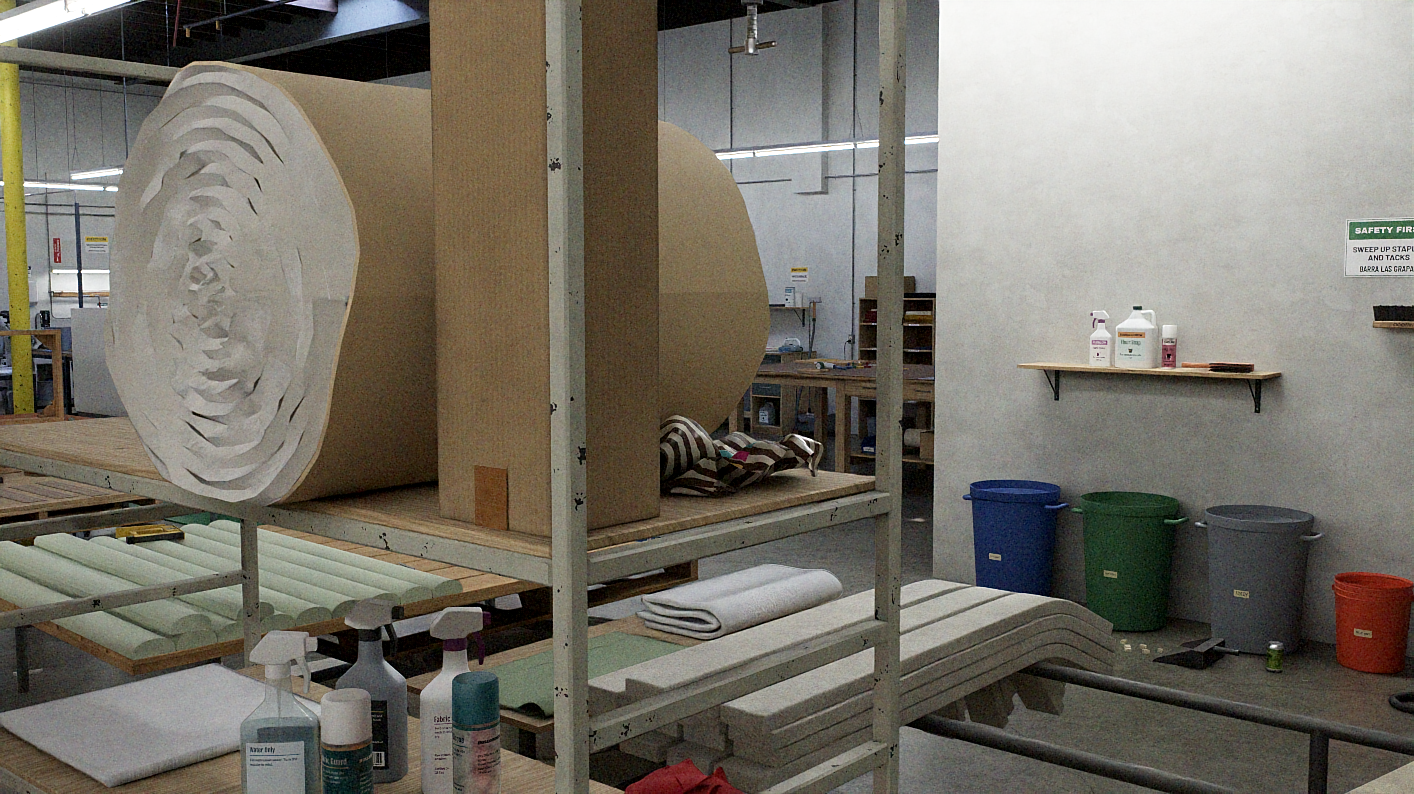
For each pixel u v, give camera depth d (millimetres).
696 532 1320
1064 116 6605
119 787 1952
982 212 6940
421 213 1350
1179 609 6383
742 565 7592
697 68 15225
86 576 3445
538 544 1199
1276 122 5943
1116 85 6419
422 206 1355
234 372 1418
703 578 7262
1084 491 6665
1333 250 5821
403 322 1325
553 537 1182
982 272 6962
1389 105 5636
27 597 3420
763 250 14764
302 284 1315
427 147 1404
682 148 1758
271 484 1371
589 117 1229
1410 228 5612
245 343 1397
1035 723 4872
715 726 2776
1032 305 6786
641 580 4511
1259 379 6060
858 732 2926
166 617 3055
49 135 18661
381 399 1337
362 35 15532
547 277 1202
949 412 7149
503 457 1259
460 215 1277
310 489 1375
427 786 1911
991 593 3694
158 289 1520
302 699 2299
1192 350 6259
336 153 1305
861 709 2920
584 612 1188
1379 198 5686
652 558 1253
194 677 2423
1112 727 4826
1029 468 6858
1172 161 6263
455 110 1272
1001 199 6862
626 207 1272
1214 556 5854
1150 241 6358
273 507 1489
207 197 1417
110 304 1590
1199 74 6154
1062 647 3694
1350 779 4319
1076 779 4324
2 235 18256
